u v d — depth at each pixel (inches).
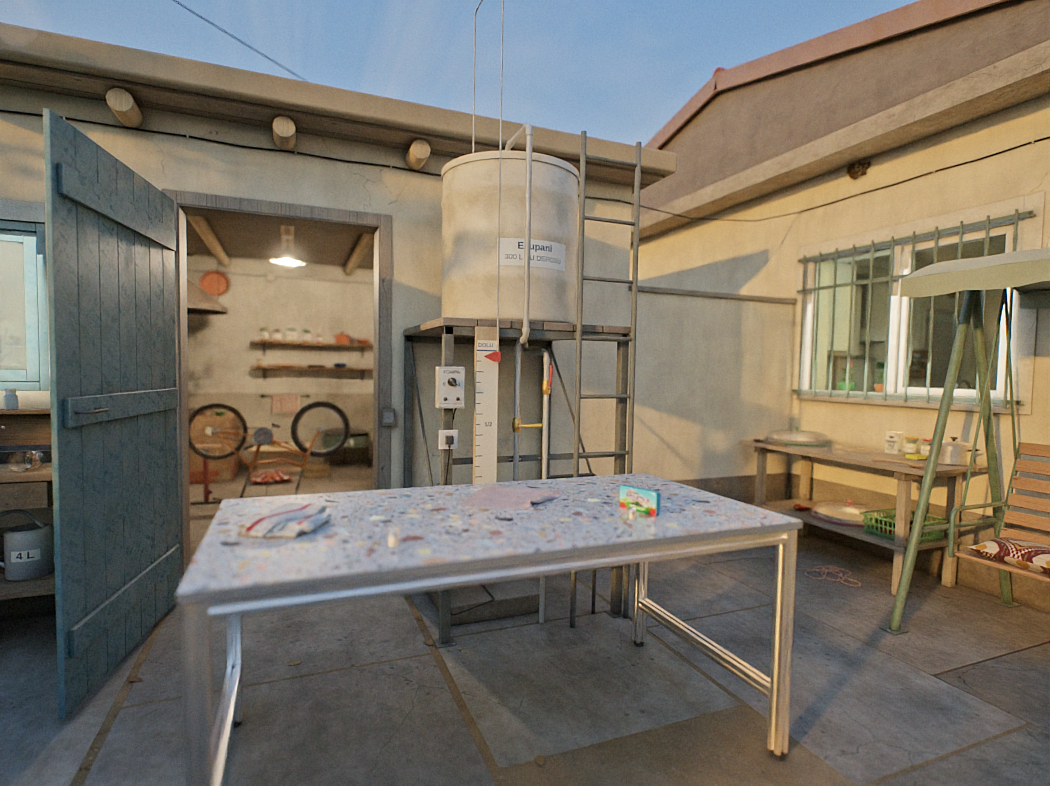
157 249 103.94
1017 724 79.93
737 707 82.90
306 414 279.93
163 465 107.18
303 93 110.39
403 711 80.49
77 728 75.49
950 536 105.07
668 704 83.27
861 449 151.48
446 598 99.76
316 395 281.19
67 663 76.50
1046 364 118.32
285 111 111.79
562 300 111.31
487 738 74.90
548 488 86.85
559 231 109.64
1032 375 120.35
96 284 83.19
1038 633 108.71
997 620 114.20
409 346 128.75
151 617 102.40
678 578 134.12
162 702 81.63
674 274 233.15
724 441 169.50
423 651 97.59
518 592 114.23
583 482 91.97
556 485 89.21
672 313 159.94
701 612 115.36
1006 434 124.99
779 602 71.52
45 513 108.24
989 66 117.48
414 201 131.19
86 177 79.03
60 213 74.29
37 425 106.02
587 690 86.54
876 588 130.22
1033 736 77.33
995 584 127.04
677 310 160.52
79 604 79.29
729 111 189.91
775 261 184.48
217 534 60.50
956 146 134.18
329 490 222.51
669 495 83.43
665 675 91.20
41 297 106.52
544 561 57.46
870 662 96.46
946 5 124.66
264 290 269.82
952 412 135.19
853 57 147.99
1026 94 118.28
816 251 169.74
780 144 170.16
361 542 58.62
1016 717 81.57
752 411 172.96
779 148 170.52
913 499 143.75
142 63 100.35
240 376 267.97
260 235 218.36
